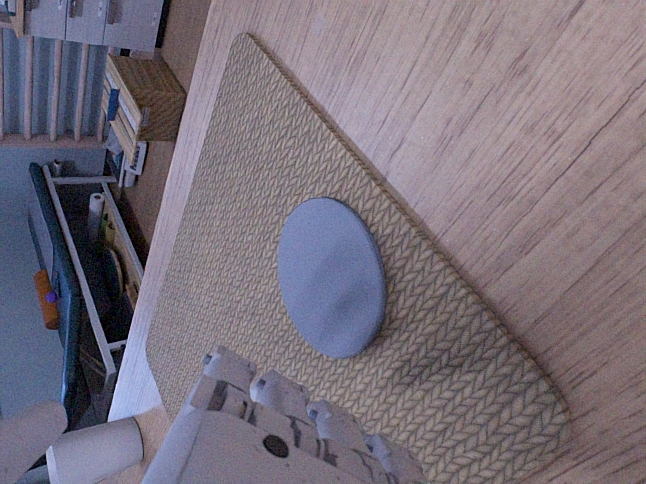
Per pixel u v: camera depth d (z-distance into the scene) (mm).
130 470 654
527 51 171
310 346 286
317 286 266
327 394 278
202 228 385
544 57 167
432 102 205
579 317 167
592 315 164
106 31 2513
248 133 315
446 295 205
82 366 2975
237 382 127
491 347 190
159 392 510
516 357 182
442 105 201
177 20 2575
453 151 200
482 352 194
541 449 178
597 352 164
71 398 2448
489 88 184
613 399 161
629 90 148
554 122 167
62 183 3302
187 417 97
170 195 441
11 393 2778
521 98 175
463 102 193
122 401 648
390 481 116
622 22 148
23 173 3421
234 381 126
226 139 339
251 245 327
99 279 3566
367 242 231
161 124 2637
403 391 230
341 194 250
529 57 171
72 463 538
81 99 3149
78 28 2432
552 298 174
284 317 305
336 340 258
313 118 261
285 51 282
